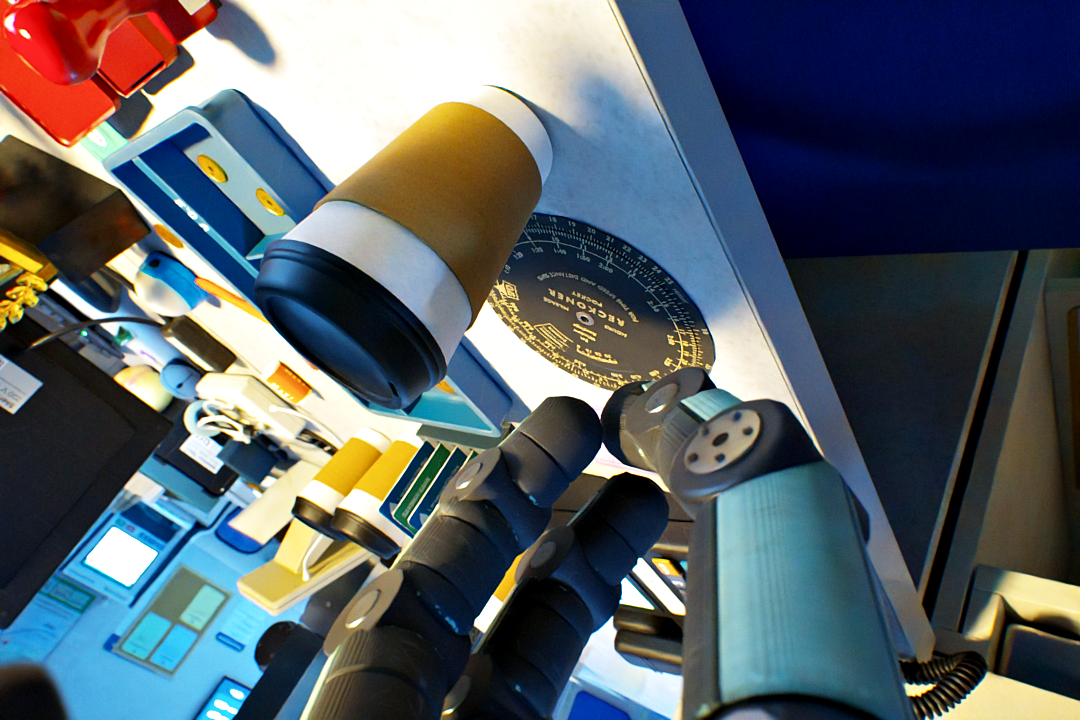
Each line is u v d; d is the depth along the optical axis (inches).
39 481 29.50
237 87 12.90
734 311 10.84
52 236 19.58
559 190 10.64
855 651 3.41
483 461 7.10
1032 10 15.52
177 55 12.76
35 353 28.98
